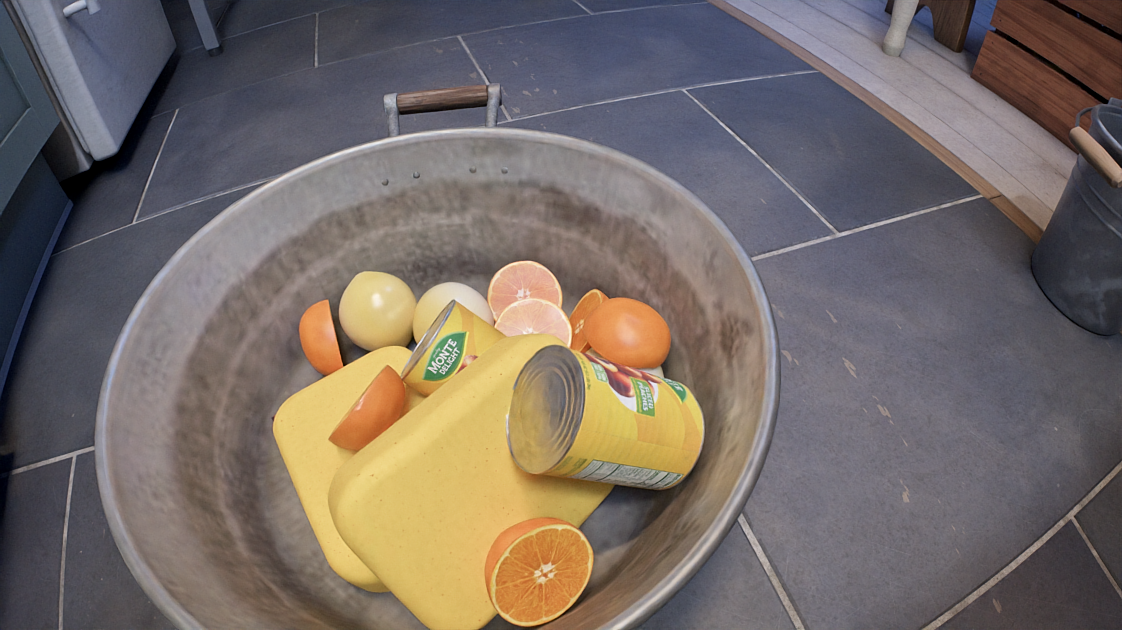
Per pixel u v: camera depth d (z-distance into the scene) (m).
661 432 0.317
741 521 0.412
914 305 0.547
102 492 0.256
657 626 0.362
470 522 0.327
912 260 0.593
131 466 0.294
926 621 0.344
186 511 0.318
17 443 0.461
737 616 0.363
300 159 0.774
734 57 0.956
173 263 0.381
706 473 0.327
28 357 0.541
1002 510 0.392
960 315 0.536
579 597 0.365
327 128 0.830
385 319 0.478
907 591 0.361
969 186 0.691
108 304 0.594
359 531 0.290
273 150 0.798
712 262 0.392
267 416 0.463
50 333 0.566
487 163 0.500
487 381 0.339
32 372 0.525
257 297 0.456
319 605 0.353
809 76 0.907
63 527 0.405
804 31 1.057
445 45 1.027
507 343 0.370
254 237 0.445
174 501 0.314
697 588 0.378
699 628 0.360
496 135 0.482
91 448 0.463
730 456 0.302
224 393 0.419
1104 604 0.320
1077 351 0.494
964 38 1.015
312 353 0.458
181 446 0.354
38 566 0.374
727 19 1.093
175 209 0.719
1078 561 0.350
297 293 0.490
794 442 0.451
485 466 0.333
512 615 0.313
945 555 0.375
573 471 0.301
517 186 0.507
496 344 0.384
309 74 0.982
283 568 0.371
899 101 0.855
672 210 0.423
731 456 0.300
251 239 0.443
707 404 0.379
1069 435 0.430
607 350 0.411
